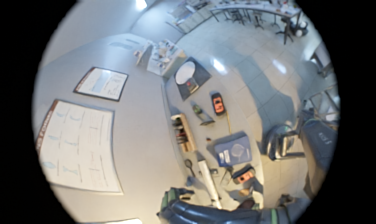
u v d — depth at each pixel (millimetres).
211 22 1498
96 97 284
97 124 246
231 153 327
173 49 1116
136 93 664
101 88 340
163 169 459
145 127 568
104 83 376
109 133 306
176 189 68
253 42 620
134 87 676
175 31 2574
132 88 650
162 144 595
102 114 306
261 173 156
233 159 308
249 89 887
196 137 552
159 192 299
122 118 445
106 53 414
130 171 284
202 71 589
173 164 544
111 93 426
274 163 316
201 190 397
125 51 798
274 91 525
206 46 1632
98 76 313
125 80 599
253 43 631
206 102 535
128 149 369
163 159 516
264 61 575
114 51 567
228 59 1167
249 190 140
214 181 360
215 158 412
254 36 519
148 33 2149
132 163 332
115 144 312
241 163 266
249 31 552
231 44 1066
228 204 179
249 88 887
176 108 777
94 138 188
